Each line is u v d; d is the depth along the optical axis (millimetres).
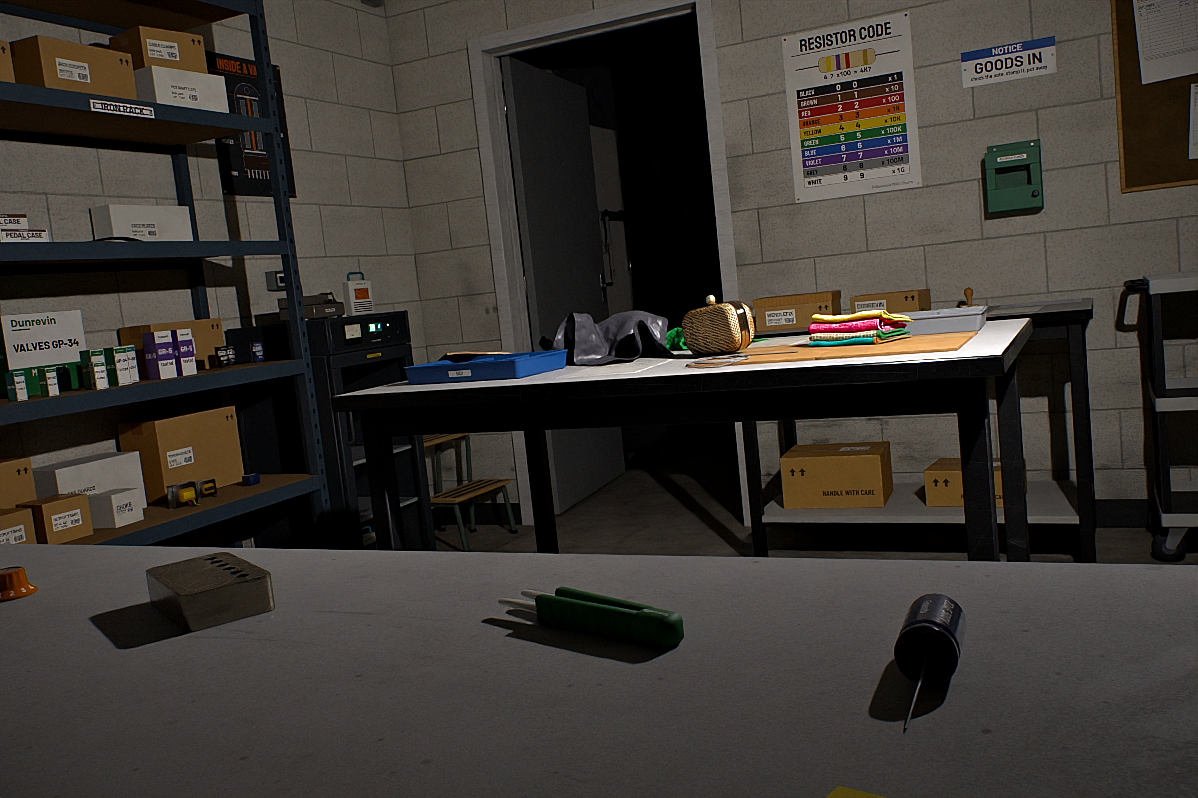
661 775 266
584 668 347
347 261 4261
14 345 2786
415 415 1889
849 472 3508
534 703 321
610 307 6524
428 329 4705
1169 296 3435
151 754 313
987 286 3671
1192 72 3312
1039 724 272
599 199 6461
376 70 4501
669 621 356
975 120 3614
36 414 2503
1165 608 345
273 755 303
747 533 4054
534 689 333
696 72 8184
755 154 3960
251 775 291
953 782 247
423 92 4549
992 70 3566
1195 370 3432
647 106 7094
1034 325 3090
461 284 4598
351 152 4320
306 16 4114
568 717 308
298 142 4035
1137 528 3558
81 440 3115
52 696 375
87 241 2882
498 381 1849
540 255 4710
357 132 4362
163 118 2891
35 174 3025
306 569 525
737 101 3962
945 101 3648
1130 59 3381
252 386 3608
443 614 424
